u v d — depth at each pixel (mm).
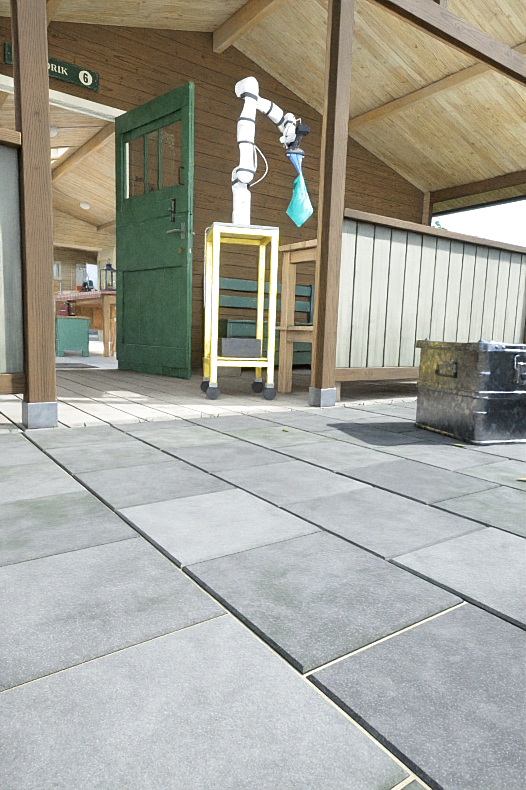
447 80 4416
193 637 637
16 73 1728
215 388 2746
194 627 658
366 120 5148
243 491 1206
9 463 1385
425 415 2100
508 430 1854
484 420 1818
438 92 4507
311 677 575
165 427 1946
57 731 489
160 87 4395
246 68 4836
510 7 3669
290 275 3078
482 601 747
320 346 2599
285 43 4537
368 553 892
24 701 526
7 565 819
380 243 2776
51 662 585
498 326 3497
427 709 532
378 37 4209
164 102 3730
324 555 878
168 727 496
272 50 4662
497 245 3324
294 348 4956
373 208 5956
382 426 2131
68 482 1237
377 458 1576
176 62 4451
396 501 1180
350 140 5646
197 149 4643
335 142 2478
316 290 2607
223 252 4906
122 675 566
